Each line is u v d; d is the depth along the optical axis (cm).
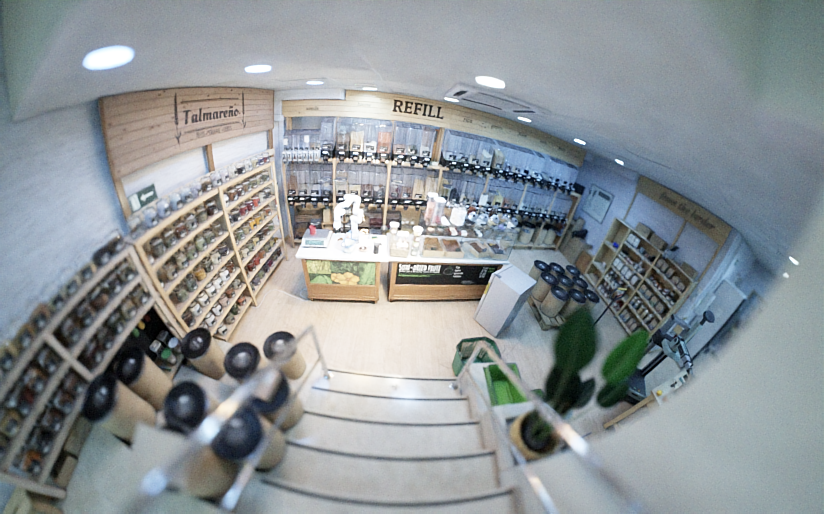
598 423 178.7
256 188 243.3
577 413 194.6
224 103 157.6
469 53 81.1
